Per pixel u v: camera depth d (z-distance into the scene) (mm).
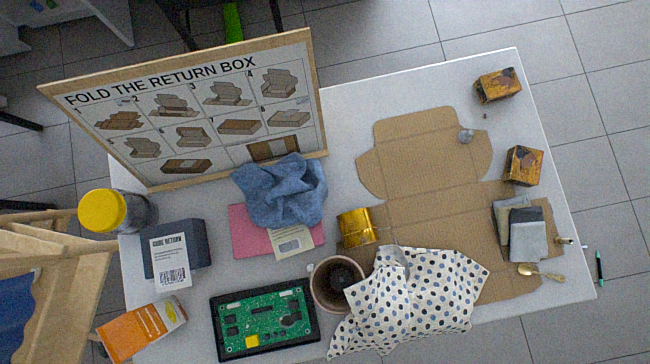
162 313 696
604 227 1492
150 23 1713
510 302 760
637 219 1493
